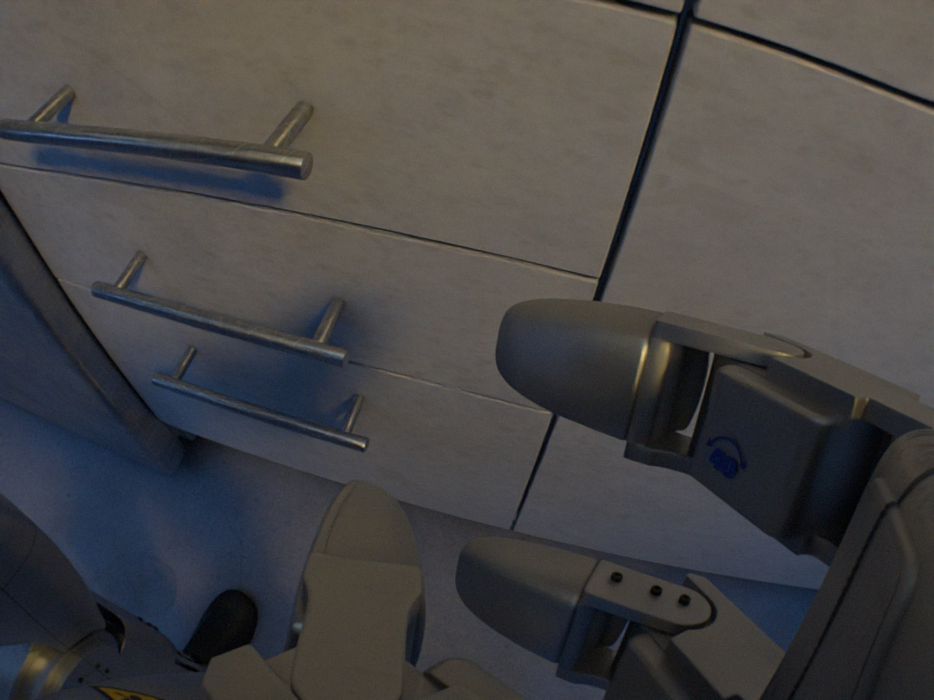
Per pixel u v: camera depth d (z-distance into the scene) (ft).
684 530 1.752
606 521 1.834
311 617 0.191
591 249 0.921
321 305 1.249
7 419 2.743
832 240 0.761
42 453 2.656
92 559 2.381
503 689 0.182
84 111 0.926
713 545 1.807
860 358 0.933
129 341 1.715
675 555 1.962
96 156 1.026
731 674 0.300
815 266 0.809
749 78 0.616
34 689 1.020
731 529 1.668
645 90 0.675
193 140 0.758
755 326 0.953
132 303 1.183
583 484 1.640
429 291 1.115
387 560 0.242
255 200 1.028
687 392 0.365
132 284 1.408
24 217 1.291
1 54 0.842
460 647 2.324
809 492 0.244
